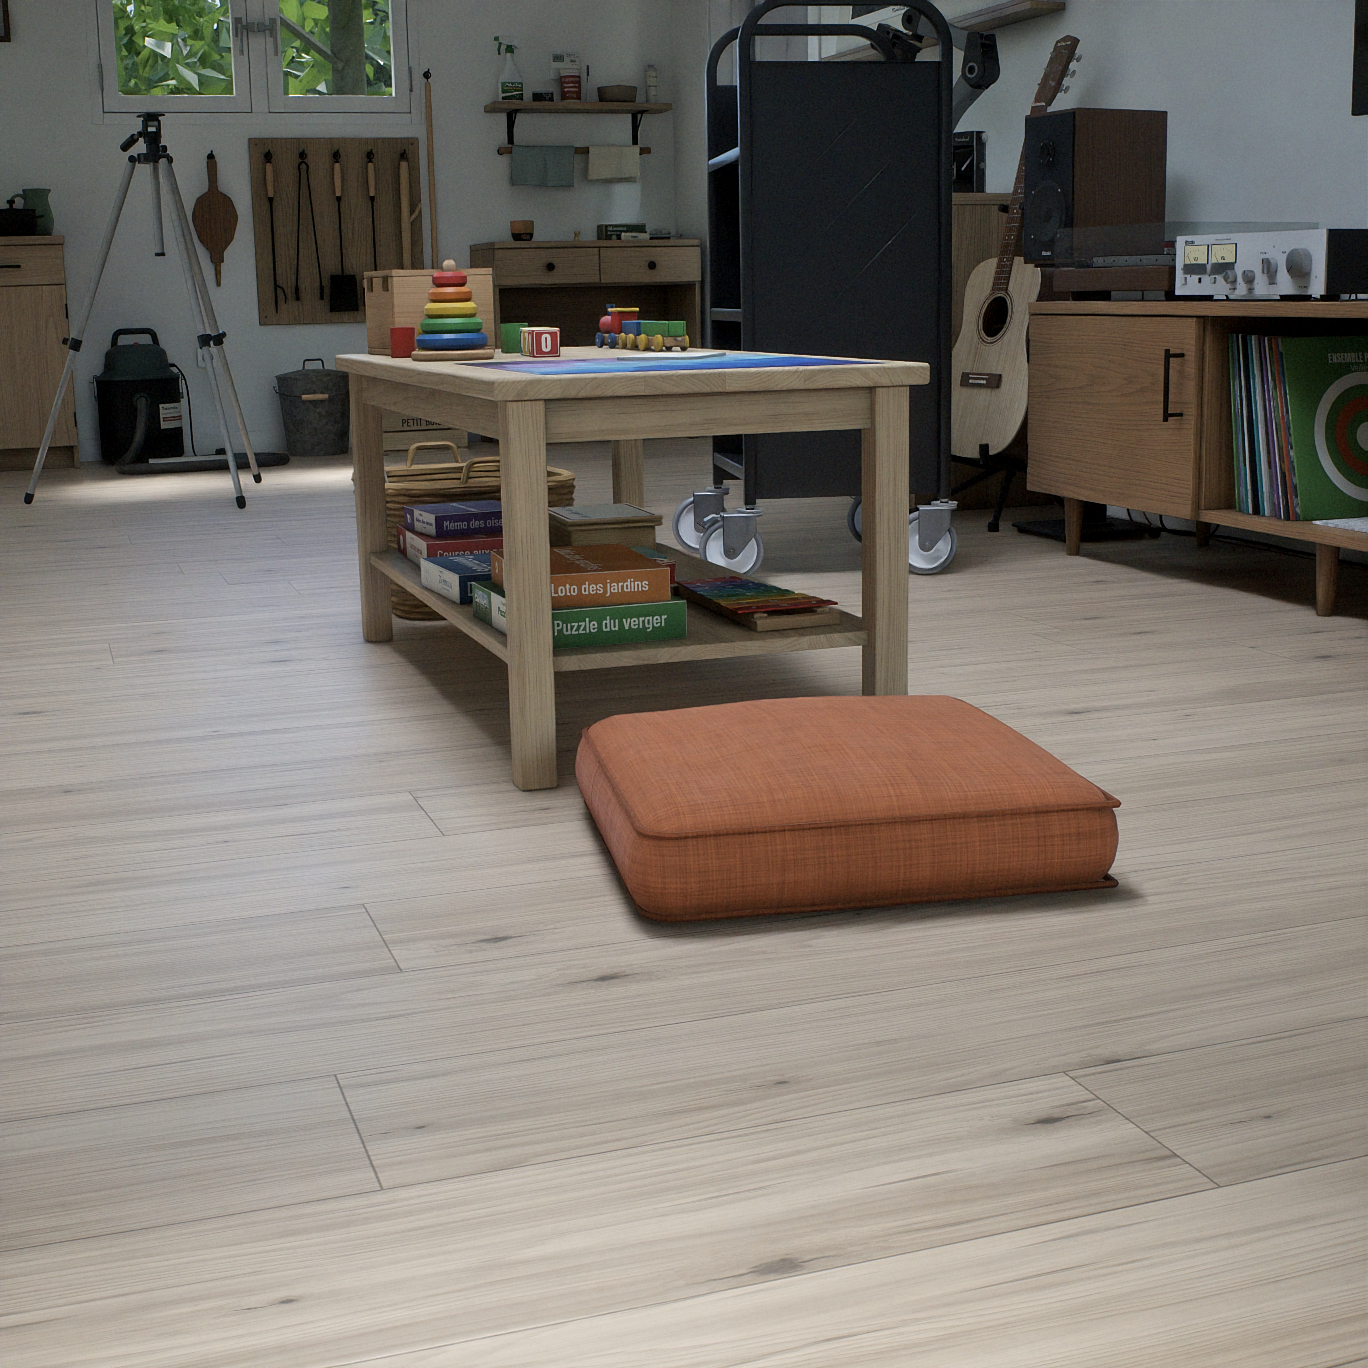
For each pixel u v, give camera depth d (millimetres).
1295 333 3287
